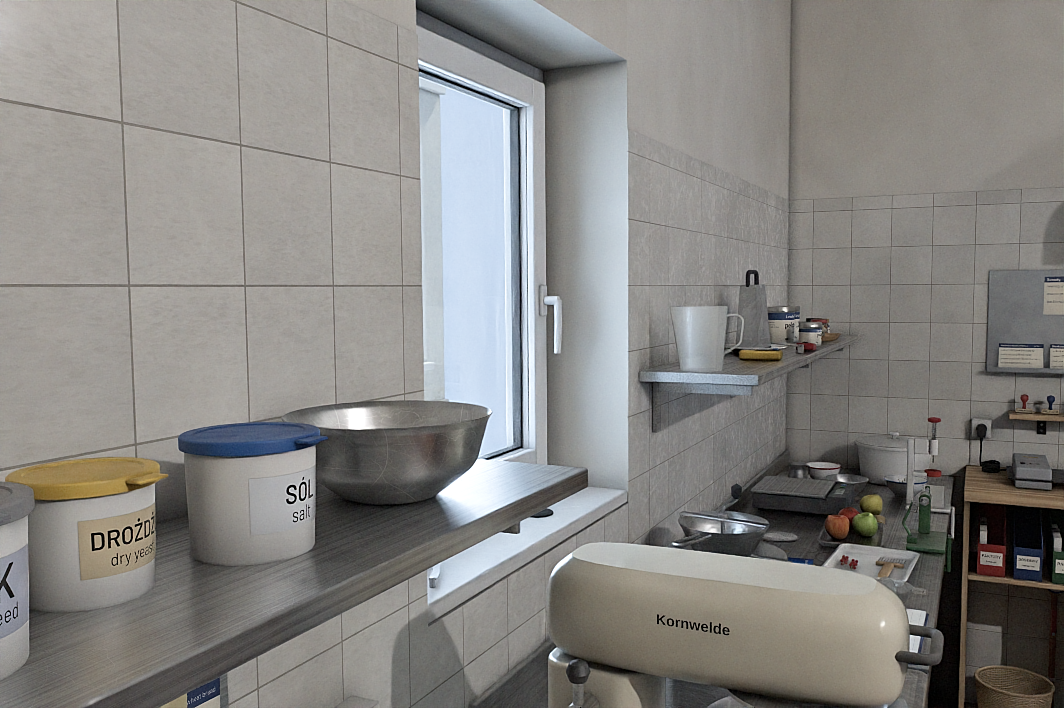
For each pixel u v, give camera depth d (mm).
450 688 1400
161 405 889
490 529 913
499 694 1515
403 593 1278
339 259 1131
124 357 849
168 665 551
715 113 2705
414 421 1093
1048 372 3352
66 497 628
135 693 529
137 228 859
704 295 2637
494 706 1500
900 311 3608
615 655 1015
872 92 3599
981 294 3478
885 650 904
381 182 1206
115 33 832
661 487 2321
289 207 1047
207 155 934
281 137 1032
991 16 3400
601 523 1952
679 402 2442
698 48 2528
